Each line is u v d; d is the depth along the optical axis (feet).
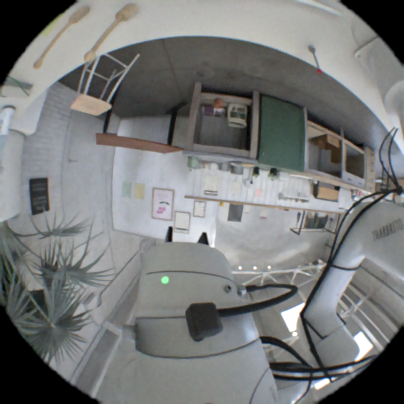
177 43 2.143
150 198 8.100
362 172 4.786
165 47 2.256
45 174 2.876
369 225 0.285
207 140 6.240
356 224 0.358
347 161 6.034
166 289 0.209
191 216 8.239
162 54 2.540
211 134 6.200
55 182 3.489
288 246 18.027
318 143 5.176
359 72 0.199
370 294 5.296
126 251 10.305
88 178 5.705
